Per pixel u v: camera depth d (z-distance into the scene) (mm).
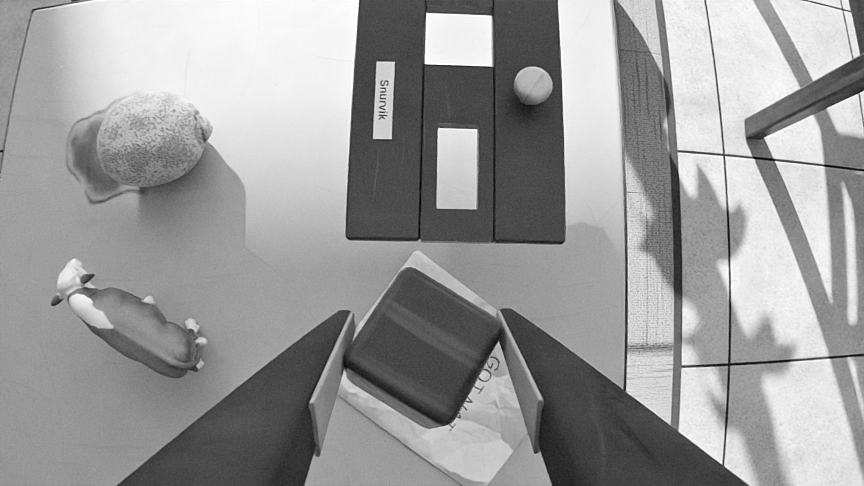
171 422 373
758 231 924
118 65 395
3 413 366
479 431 381
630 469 73
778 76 955
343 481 375
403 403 132
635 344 893
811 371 906
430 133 287
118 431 371
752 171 934
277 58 400
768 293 915
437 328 138
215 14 402
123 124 319
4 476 361
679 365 894
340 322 146
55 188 385
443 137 399
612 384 104
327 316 385
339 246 390
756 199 930
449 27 407
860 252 931
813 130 948
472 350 137
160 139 327
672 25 953
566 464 81
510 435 381
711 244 918
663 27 948
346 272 388
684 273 912
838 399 904
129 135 320
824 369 908
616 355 391
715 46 953
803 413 899
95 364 374
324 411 107
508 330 141
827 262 926
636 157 921
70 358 374
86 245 382
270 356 381
